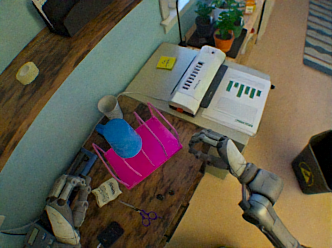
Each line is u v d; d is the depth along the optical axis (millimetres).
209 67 839
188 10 1202
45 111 594
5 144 305
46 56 398
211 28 1118
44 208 696
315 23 2019
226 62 935
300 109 1542
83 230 646
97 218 663
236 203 1294
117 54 808
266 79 865
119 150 544
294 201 1232
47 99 356
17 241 616
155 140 757
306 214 1173
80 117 760
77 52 384
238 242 1172
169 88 903
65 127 704
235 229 1215
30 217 663
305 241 1089
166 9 951
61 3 371
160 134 766
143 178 706
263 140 1470
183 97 784
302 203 1214
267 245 1130
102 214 668
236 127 775
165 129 773
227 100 831
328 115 1479
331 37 1889
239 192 1325
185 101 774
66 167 785
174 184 691
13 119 328
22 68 365
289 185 1289
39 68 382
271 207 461
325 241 1054
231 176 1384
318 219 1138
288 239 477
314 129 1445
